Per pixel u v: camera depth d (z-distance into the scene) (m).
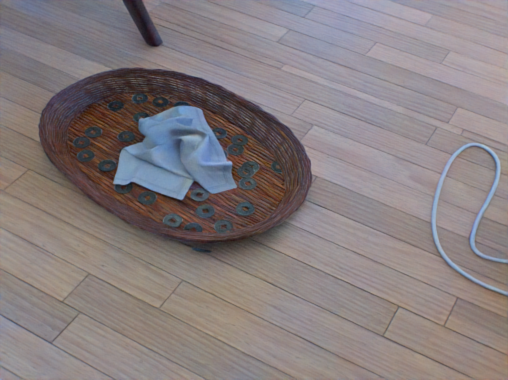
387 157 0.810
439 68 0.944
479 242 0.725
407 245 0.716
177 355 0.610
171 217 0.710
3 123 0.812
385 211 0.748
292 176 0.748
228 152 0.784
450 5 1.065
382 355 0.622
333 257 0.699
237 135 0.805
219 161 0.768
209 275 0.674
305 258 0.696
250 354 0.615
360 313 0.653
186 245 0.699
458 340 0.638
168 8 1.010
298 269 0.686
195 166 0.728
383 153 0.814
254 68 0.918
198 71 0.906
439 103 0.889
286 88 0.892
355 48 0.966
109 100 0.842
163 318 0.636
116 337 0.619
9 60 0.899
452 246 0.719
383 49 0.968
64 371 0.592
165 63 0.914
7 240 0.689
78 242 0.693
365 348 0.626
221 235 0.646
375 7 1.047
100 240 0.697
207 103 0.833
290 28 0.992
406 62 0.949
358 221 0.736
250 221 0.716
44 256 0.678
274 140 0.787
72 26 0.963
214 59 0.927
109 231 0.706
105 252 0.686
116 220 0.717
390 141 0.830
